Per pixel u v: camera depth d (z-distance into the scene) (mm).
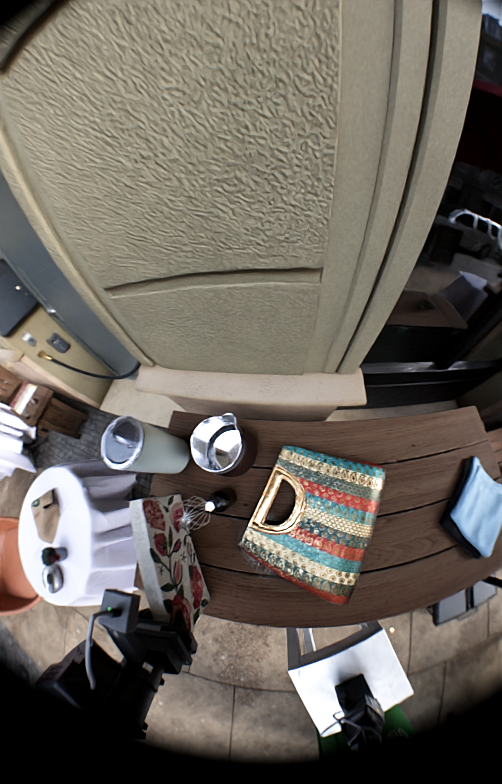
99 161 104
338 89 68
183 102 78
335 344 345
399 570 183
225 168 132
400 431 403
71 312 892
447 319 1588
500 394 755
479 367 757
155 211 162
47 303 814
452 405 1186
